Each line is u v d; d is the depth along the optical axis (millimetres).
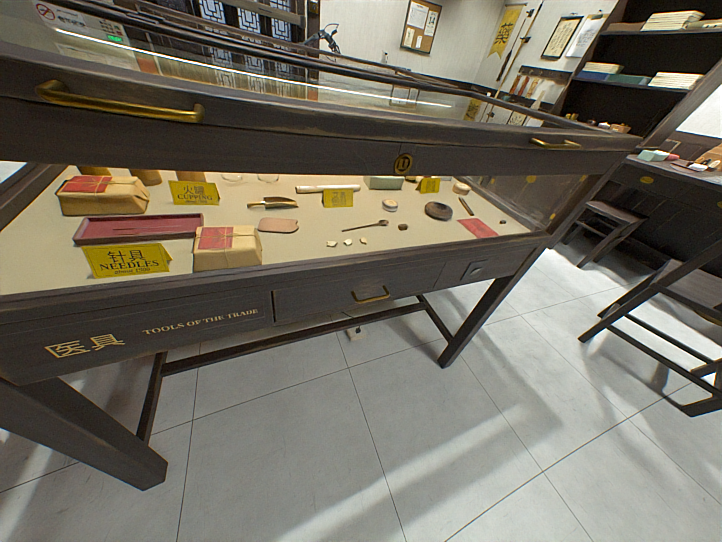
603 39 2426
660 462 1143
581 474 1043
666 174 1819
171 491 811
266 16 2557
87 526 753
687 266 1181
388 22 3008
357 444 966
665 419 1295
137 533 751
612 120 2514
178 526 766
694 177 1728
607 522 955
